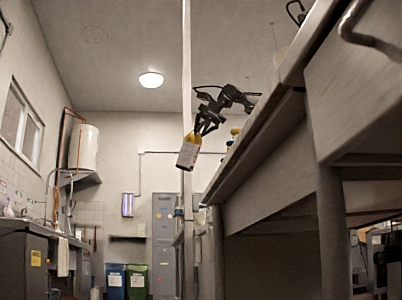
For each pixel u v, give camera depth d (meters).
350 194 0.672
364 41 0.281
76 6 3.584
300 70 0.479
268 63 4.922
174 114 6.417
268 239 1.465
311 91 0.432
